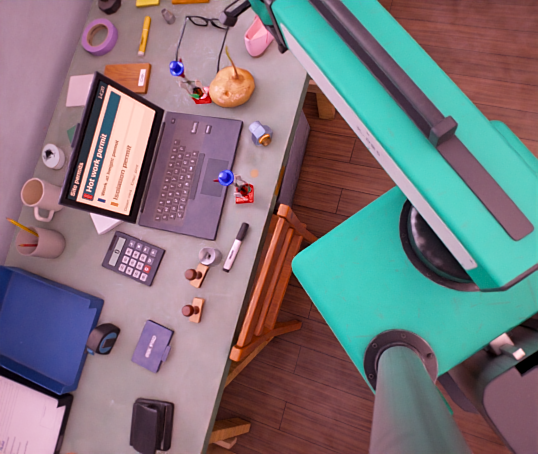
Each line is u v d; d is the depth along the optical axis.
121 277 1.154
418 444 0.173
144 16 1.272
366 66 0.441
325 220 1.807
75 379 1.119
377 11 0.450
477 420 1.545
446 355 0.523
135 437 1.022
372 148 0.484
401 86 0.404
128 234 1.169
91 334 1.070
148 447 0.987
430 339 0.531
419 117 0.418
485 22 1.759
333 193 1.816
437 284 0.538
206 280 1.088
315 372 1.722
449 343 0.524
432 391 0.290
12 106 1.210
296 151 1.740
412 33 1.834
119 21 1.294
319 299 0.576
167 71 1.218
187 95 1.189
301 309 1.775
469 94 1.732
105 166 1.046
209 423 1.032
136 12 1.282
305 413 1.708
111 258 1.149
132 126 1.095
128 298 1.139
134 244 1.142
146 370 1.093
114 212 1.084
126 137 1.084
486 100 1.711
